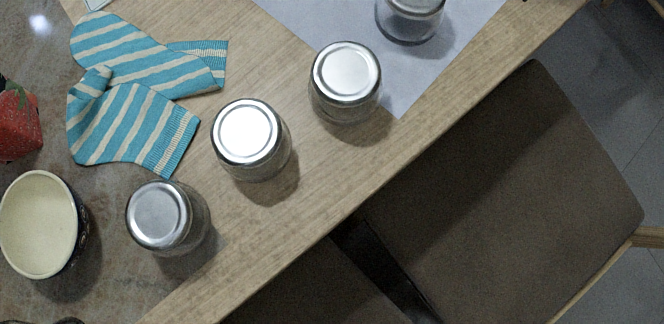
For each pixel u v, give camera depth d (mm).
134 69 485
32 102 464
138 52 488
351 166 470
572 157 763
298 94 483
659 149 1227
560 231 738
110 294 439
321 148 473
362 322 709
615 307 1136
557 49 1280
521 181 754
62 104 478
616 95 1257
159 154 466
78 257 406
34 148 462
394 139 475
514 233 737
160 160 465
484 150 763
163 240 376
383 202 745
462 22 502
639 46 1294
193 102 480
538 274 725
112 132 470
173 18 500
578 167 760
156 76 481
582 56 1278
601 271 769
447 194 749
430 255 730
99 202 458
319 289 718
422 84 486
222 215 459
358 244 1167
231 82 485
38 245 431
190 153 470
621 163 1216
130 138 468
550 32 504
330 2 503
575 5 513
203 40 492
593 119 1240
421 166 757
